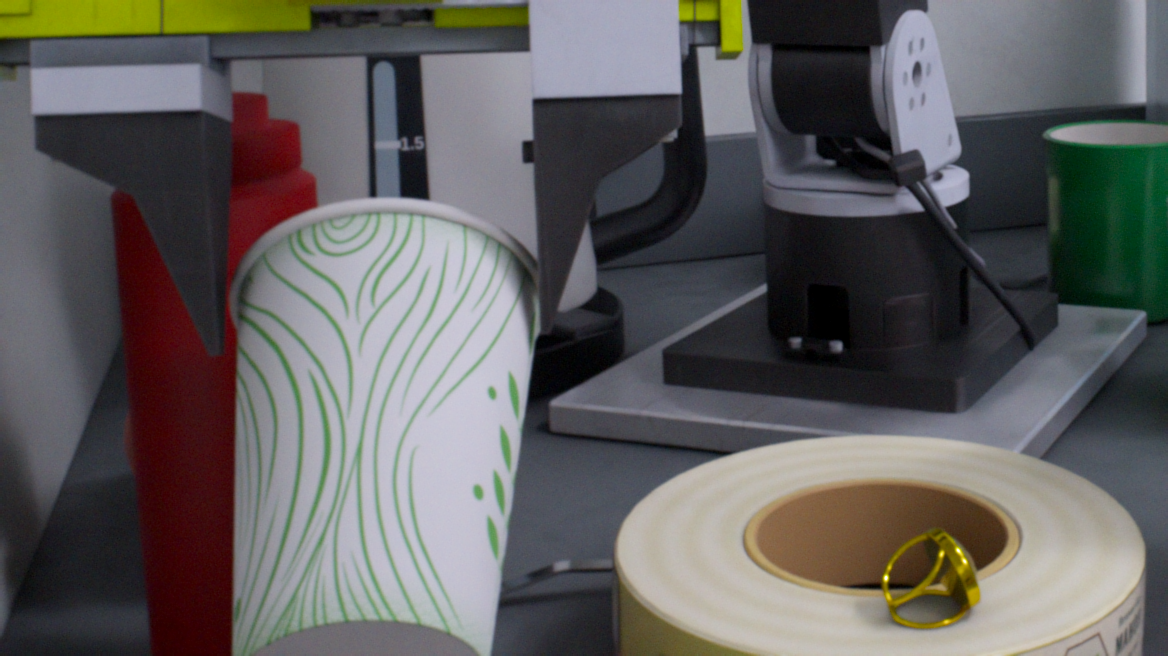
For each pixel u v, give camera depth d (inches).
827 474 22.10
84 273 30.99
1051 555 19.93
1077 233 34.53
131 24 16.51
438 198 29.87
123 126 16.10
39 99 15.86
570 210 17.18
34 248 26.09
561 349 30.89
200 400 18.81
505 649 21.02
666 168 34.02
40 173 27.09
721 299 37.33
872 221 28.99
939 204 29.19
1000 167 43.44
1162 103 44.95
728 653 17.71
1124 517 21.03
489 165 30.33
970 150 43.09
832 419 27.56
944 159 30.72
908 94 28.94
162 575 19.22
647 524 20.47
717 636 17.82
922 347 29.42
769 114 29.34
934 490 21.80
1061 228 34.85
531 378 30.43
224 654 19.23
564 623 21.70
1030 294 32.78
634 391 29.17
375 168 29.62
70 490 26.62
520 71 30.89
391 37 17.22
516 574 23.21
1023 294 32.79
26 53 16.43
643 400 28.69
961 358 28.74
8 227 24.14
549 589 22.72
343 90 29.66
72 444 28.33
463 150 30.05
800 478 21.95
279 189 19.10
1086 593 19.00
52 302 27.36
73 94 15.93
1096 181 34.13
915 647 17.70
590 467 27.22
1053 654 18.03
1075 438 28.16
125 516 25.52
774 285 30.09
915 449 23.02
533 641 21.22
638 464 27.32
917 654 17.56
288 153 19.35
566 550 23.98
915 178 28.52
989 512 21.18
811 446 23.03
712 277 39.28
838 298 30.15
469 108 30.11
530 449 28.10
